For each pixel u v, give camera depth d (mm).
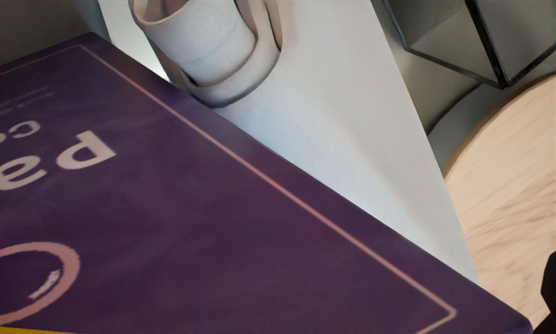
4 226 183
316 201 169
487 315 134
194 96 239
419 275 145
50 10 264
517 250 536
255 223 167
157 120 210
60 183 194
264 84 227
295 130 235
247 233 165
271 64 229
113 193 186
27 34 263
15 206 189
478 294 139
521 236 534
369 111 292
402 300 141
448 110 544
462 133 517
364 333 136
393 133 306
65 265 167
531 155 519
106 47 256
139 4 227
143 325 148
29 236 178
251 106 228
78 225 178
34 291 162
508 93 524
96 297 157
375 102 311
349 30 343
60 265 167
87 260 167
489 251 526
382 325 137
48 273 166
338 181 245
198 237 166
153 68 459
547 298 113
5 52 262
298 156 238
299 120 234
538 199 531
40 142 213
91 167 197
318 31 263
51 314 155
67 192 190
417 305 139
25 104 233
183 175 187
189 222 171
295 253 157
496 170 511
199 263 160
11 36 261
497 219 522
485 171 508
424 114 538
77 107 225
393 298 142
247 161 186
